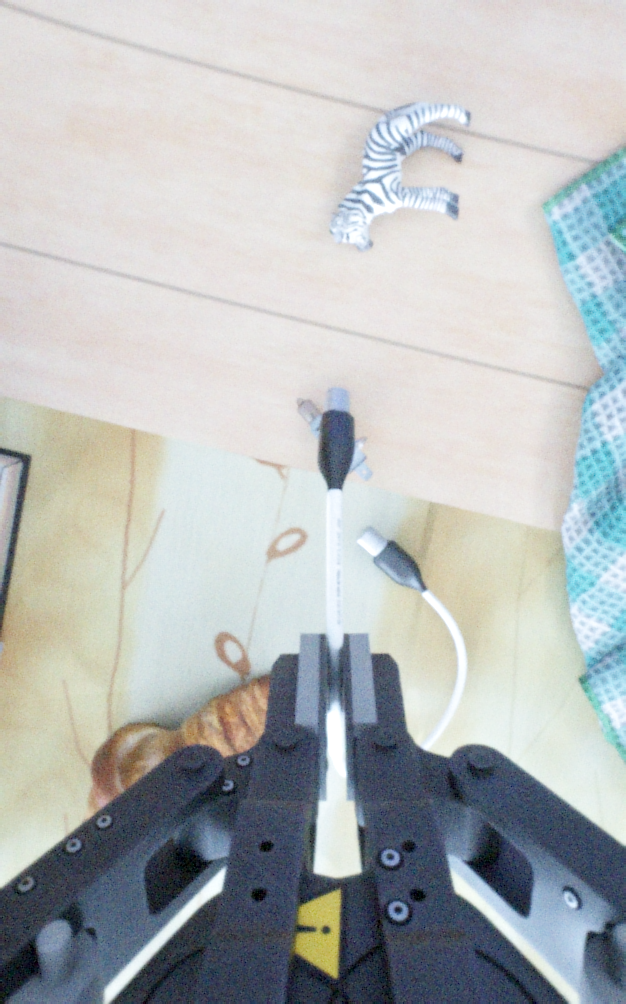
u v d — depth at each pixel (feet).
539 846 0.438
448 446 1.243
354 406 1.236
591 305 1.152
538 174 1.151
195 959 0.383
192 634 1.337
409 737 0.519
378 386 1.227
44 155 1.175
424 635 1.319
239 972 0.348
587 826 0.450
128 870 0.441
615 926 0.395
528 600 1.297
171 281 1.206
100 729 1.383
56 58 1.147
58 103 1.159
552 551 1.277
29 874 0.427
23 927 0.399
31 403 1.261
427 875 0.401
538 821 0.453
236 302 1.209
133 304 1.216
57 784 1.410
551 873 0.435
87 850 0.440
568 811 0.460
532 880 0.492
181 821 0.470
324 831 1.408
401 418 1.237
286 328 1.214
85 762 1.398
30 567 1.322
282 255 1.191
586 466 1.179
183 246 1.194
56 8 1.134
